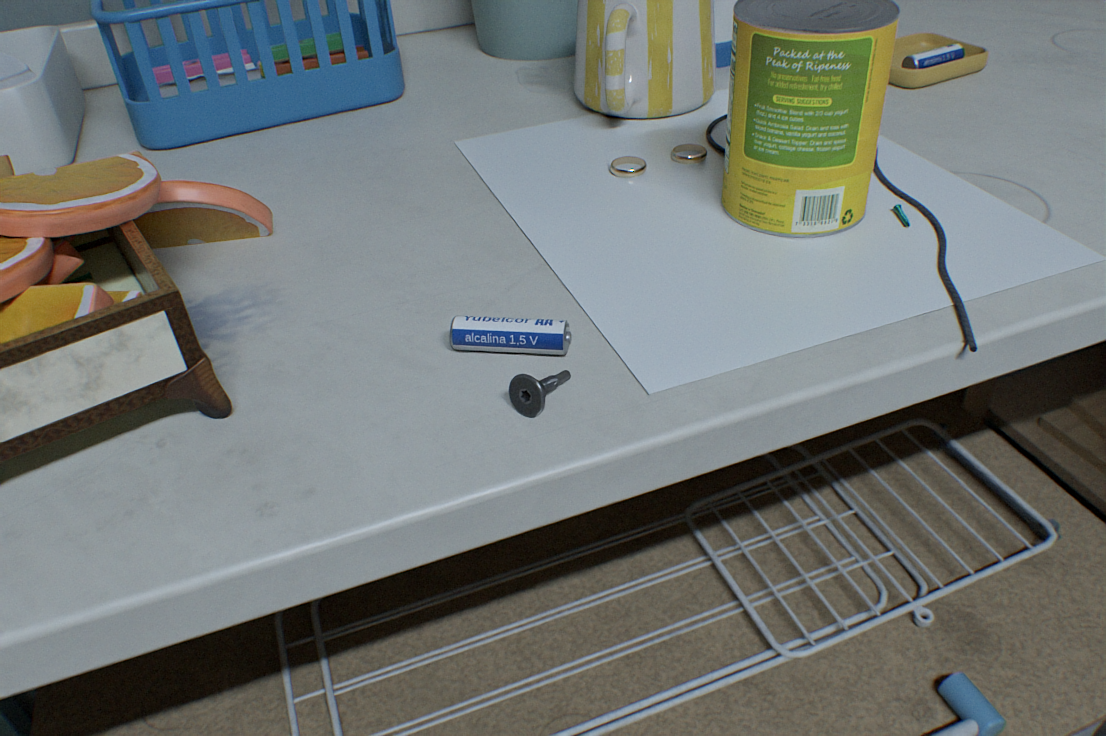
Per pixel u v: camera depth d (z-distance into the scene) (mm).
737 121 418
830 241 424
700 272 407
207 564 280
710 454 332
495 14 665
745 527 1004
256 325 394
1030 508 949
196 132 572
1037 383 1369
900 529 987
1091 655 842
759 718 811
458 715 817
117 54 592
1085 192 456
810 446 1107
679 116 567
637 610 919
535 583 955
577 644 889
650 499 1048
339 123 594
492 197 487
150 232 443
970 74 609
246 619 292
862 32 369
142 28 643
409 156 541
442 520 299
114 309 297
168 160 559
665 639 874
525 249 437
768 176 416
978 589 914
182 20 653
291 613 939
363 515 294
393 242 450
